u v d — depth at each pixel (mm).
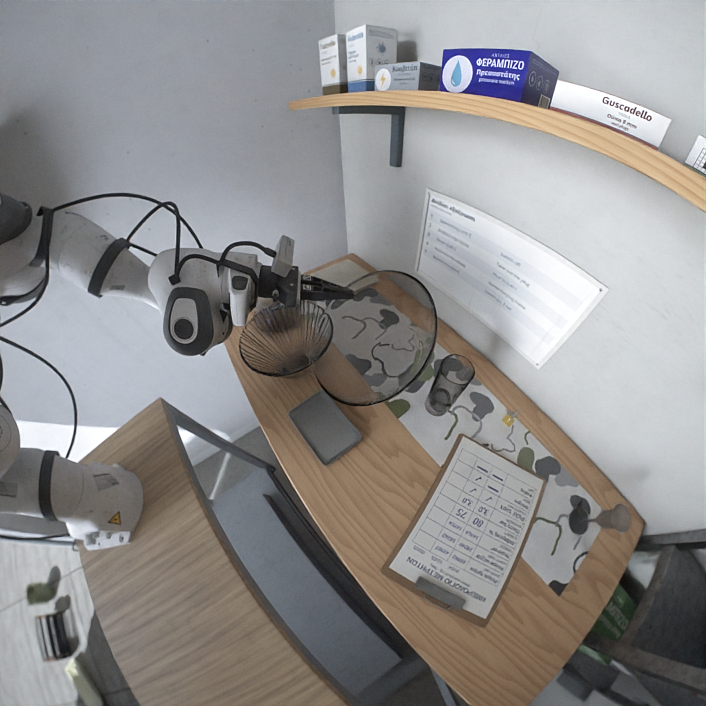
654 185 159
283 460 463
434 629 278
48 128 159
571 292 338
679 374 221
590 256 284
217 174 467
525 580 311
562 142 224
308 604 681
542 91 156
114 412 664
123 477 347
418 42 256
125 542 295
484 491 414
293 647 241
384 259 760
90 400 568
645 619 171
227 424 1170
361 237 796
